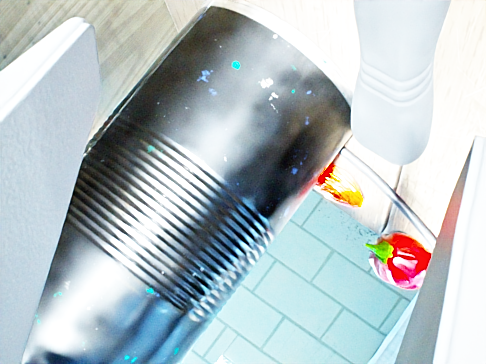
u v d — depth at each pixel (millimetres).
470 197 62
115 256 275
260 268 3338
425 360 55
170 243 279
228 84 291
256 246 306
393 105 217
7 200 73
